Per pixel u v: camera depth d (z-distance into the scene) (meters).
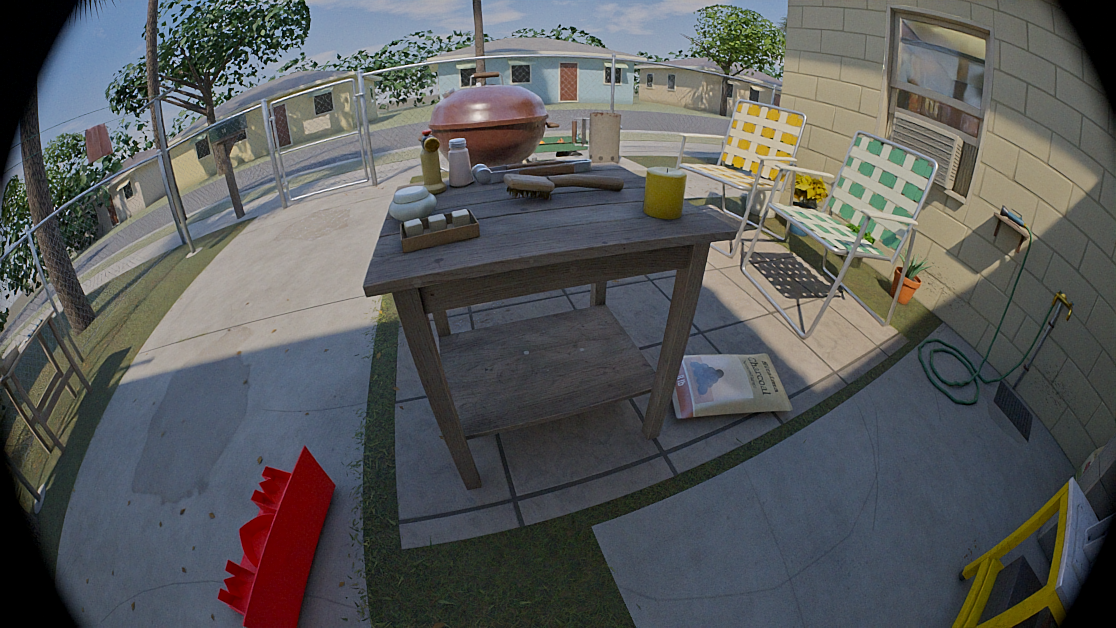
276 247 2.102
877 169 1.187
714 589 0.594
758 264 1.820
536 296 1.529
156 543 0.410
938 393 0.966
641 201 0.685
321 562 0.590
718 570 0.631
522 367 0.932
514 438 0.954
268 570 0.412
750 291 1.588
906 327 1.349
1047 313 0.609
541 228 0.559
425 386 0.584
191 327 1.297
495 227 0.563
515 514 0.769
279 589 0.422
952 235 1.237
